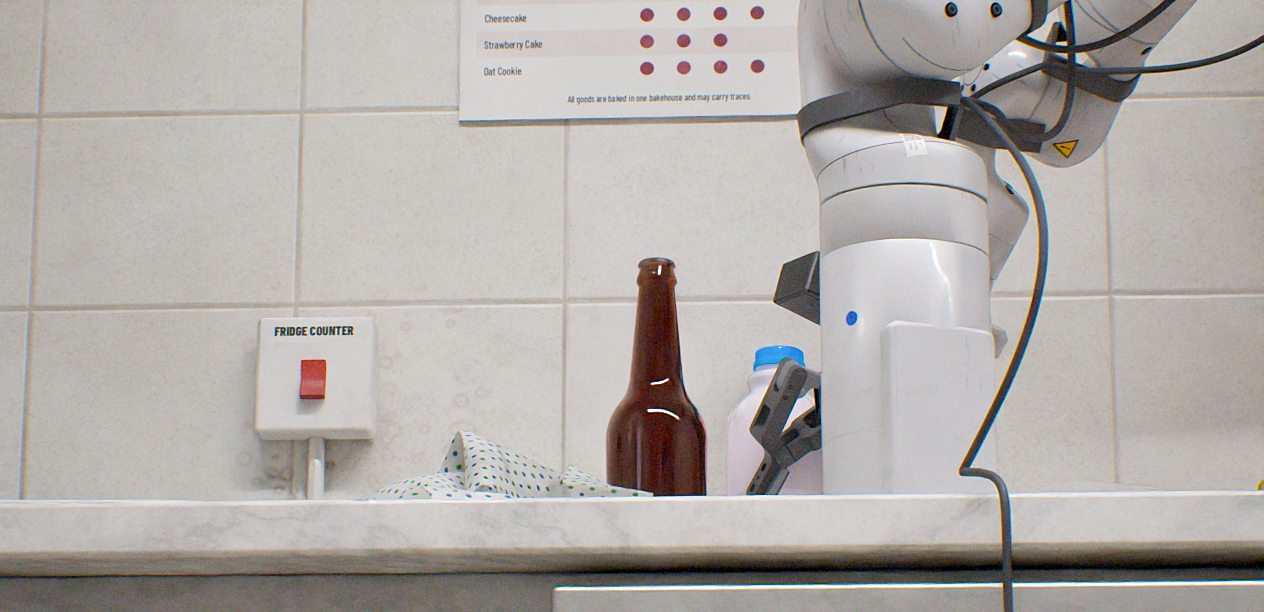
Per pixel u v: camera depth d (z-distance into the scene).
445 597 1.860
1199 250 2.571
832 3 1.924
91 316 2.618
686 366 2.575
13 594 1.877
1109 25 2.286
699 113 2.621
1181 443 2.535
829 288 1.888
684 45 2.635
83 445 2.592
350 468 2.573
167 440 2.589
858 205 1.881
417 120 2.640
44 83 2.668
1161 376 2.548
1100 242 2.578
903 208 1.871
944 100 1.913
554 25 2.647
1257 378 2.543
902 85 1.908
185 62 2.665
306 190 2.631
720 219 2.603
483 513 1.821
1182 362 2.550
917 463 1.832
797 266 2.496
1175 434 2.537
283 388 2.558
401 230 2.618
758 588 1.808
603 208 2.611
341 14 2.666
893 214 1.871
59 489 2.585
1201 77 2.605
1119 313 2.563
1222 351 2.550
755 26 2.635
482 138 2.632
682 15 2.642
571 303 2.594
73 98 2.664
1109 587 1.794
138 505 1.836
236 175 2.638
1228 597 1.789
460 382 2.584
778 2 2.639
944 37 1.889
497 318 2.595
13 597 1.877
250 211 2.630
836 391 1.868
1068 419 2.545
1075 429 2.543
